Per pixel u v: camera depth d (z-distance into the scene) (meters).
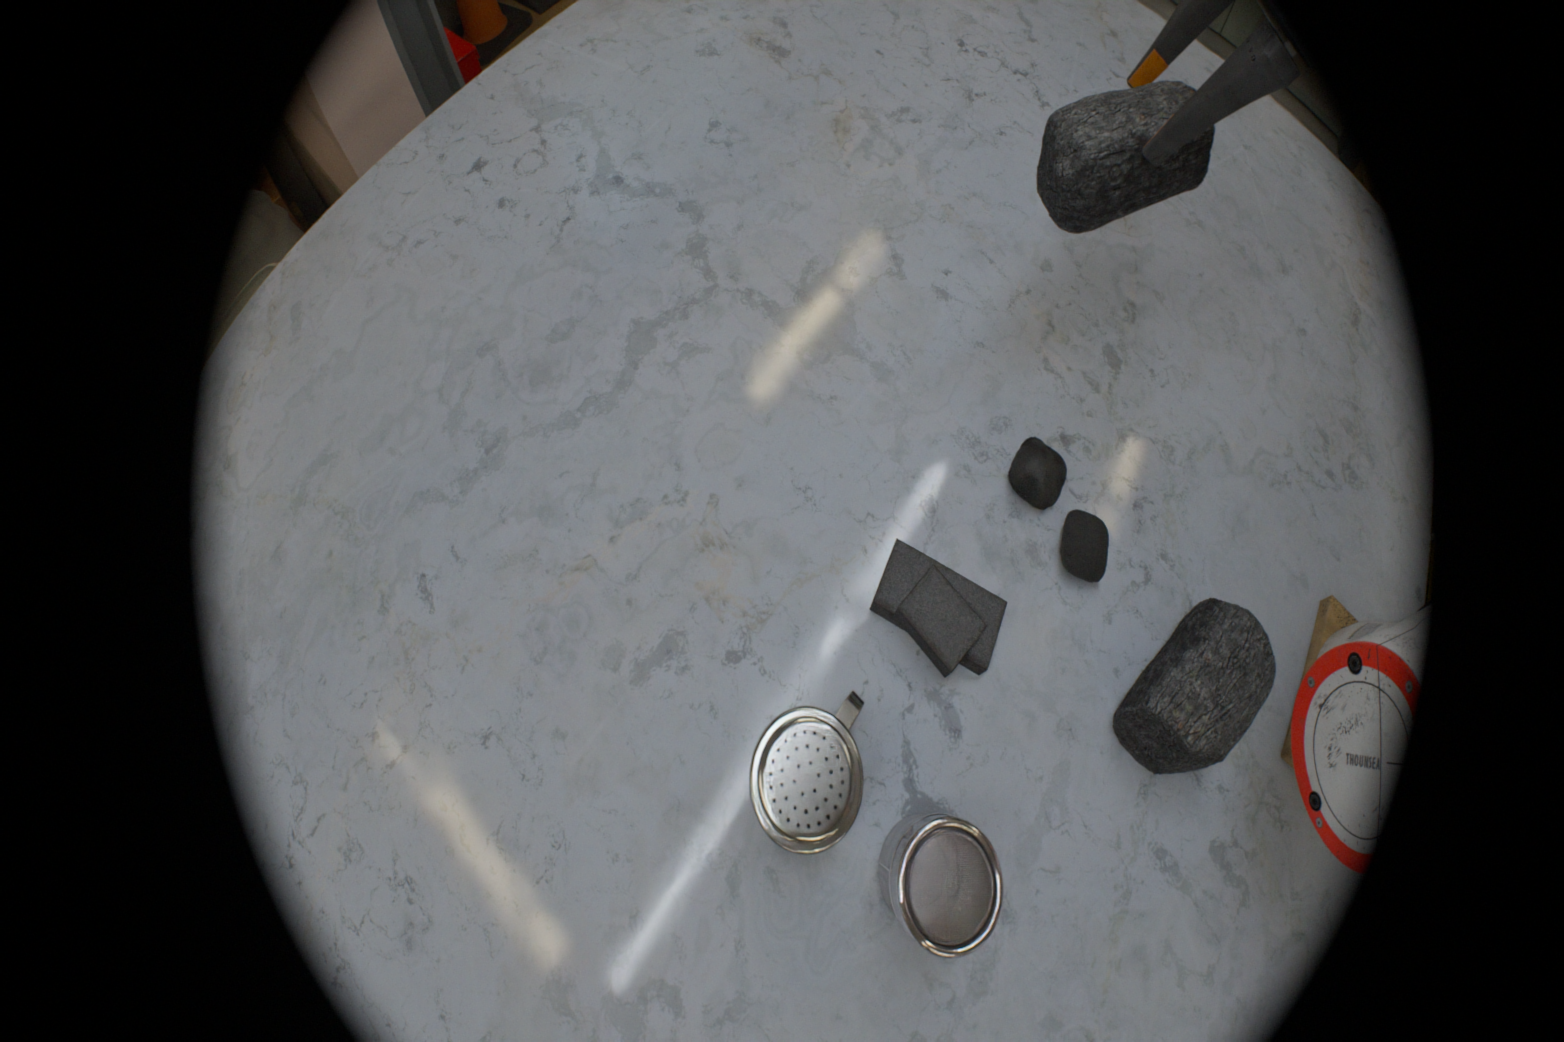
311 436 0.486
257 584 0.435
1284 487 0.508
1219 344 0.563
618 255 0.566
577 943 0.365
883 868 0.363
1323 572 0.479
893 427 0.511
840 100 0.662
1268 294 0.594
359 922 0.356
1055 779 0.414
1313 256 0.625
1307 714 0.302
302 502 0.463
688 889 0.381
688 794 0.402
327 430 0.489
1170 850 0.398
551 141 0.624
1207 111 0.317
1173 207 0.631
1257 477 0.510
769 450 0.498
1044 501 0.466
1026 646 0.448
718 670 0.433
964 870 0.383
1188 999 0.361
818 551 0.468
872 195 0.607
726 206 0.594
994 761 0.418
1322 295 0.603
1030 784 0.413
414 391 0.506
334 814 0.380
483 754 0.404
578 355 0.524
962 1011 0.360
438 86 0.849
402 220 0.580
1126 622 0.457
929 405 0.520
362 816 0.382
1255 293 0.593
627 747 0.411
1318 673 0.294
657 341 0.532
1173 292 0.583
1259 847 0.398
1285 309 0.588
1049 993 0.365
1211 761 0.376
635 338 0.532
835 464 0.496
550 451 0.489
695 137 0.630
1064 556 0.457
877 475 0.494
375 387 0.506
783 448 0.499
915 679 0.436
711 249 0.573
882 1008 0.360
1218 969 0.368
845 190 0.608
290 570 0.442
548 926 0.368
